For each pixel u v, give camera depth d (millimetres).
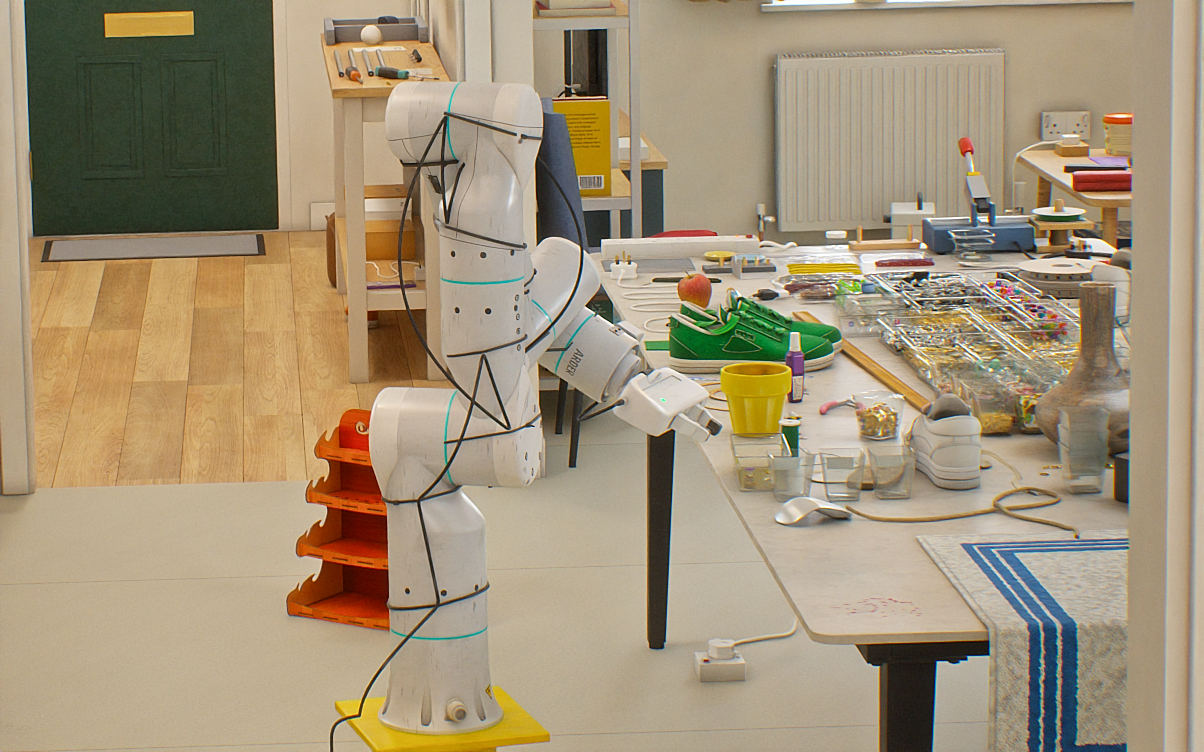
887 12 10952
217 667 6844
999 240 6763
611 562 7575
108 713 6557
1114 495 4772
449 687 4466
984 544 4529
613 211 9429
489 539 7802
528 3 8209
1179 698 2267
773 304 6291
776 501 4807
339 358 9921
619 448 8682
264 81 12141
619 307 6300
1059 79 10998
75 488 8396
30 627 7168
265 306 10770
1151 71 2256
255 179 12192
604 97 8909
